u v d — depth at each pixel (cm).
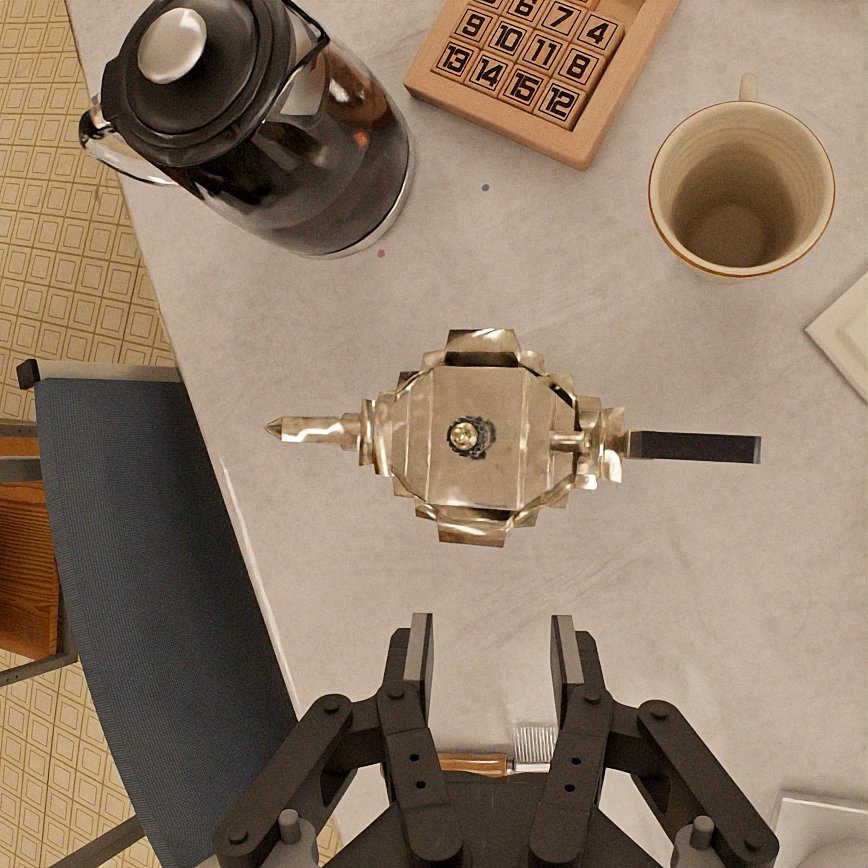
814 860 43.3
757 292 47.6
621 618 50.0
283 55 38.0
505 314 52.7
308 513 57.3
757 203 45.5
